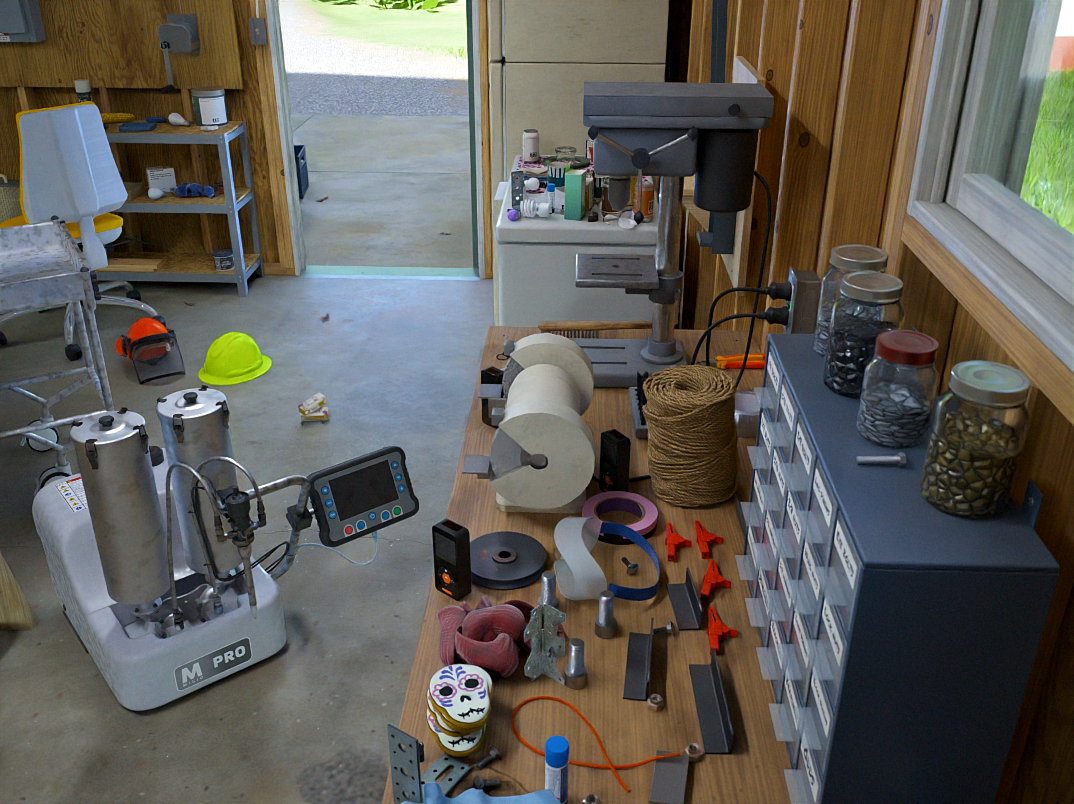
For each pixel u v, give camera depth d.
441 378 4.160
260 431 3.742
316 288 5.108
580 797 1.130
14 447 3.627
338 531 2.590
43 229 3.425
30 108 4.961
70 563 2.531
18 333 4.569
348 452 3.603
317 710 2.461
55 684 2.539
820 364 1.208
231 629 2.487
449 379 4.151
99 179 4.252
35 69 4.847
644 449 1.843
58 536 2.550
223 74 4.823
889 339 1.010
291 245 5.209
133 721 2.426
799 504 1.099
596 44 3.938
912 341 1.004
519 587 1.470
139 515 2.294
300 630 2.729
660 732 1.219
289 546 2.668
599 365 2.092
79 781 2.261
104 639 2.411
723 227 2.539
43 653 2.642
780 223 2.095
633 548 1.563
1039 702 1.079
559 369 1.704
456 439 3.693
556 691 1.281
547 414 1.496
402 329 4.629
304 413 3.749
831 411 1.098
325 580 2.929
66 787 2.246
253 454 3.588
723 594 1.461
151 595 2.386
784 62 2.342
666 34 3.912
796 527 1.112
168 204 4.797
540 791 1.108
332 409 3.905
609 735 1.214
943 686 0.907
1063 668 1.029
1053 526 0.977
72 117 4.087
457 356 4.359
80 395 4.006
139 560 2.334
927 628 0.878
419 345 4.465
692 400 1.583
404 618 2.776
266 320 4.721
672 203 1.964
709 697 1.268
